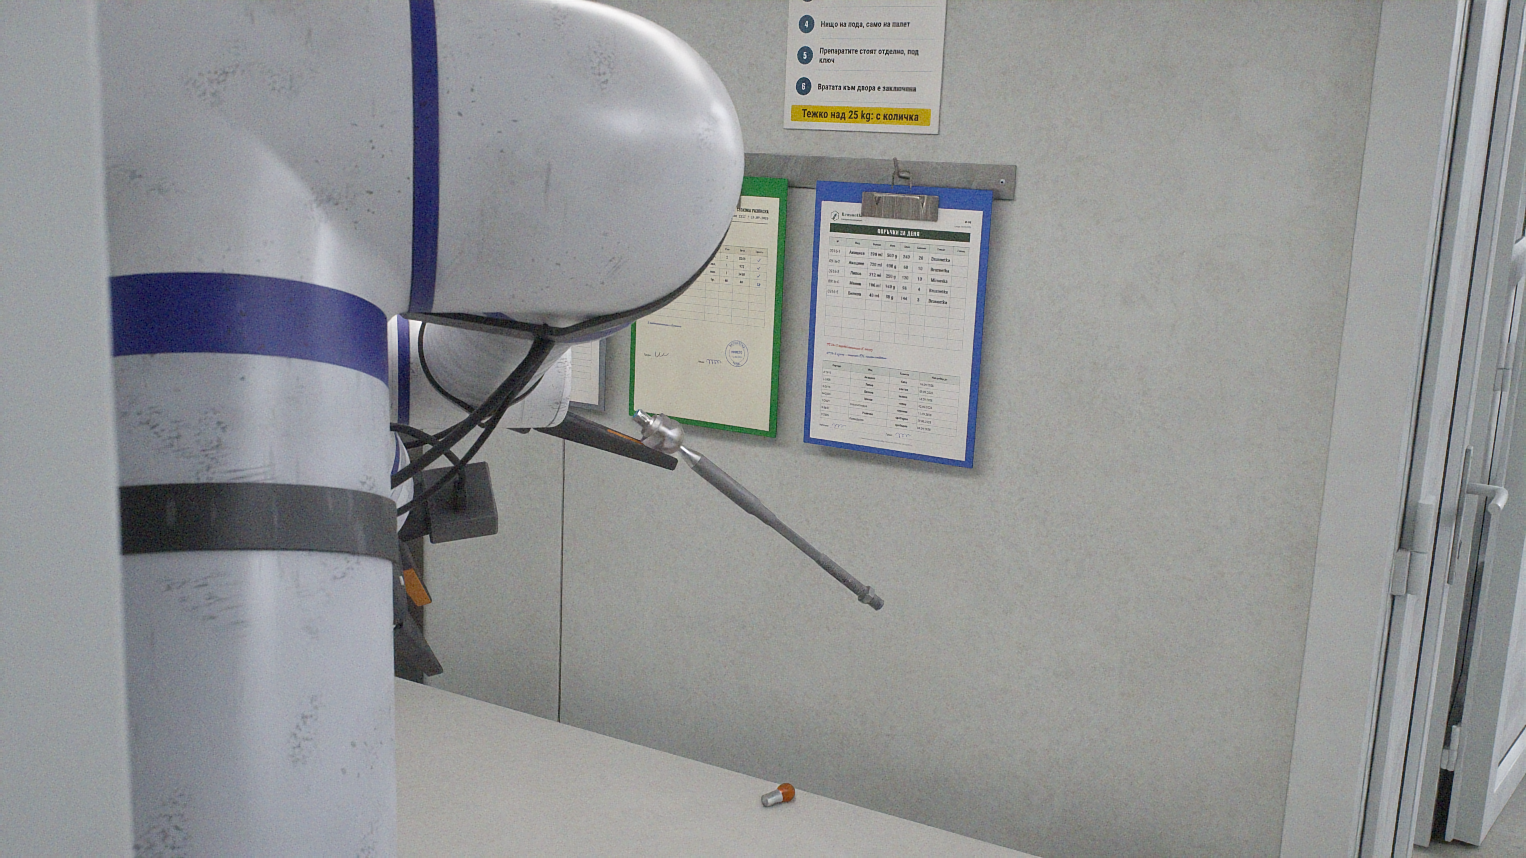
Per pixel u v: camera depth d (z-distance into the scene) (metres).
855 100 1.771
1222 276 1.589
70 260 0.158
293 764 0.441
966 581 1.795
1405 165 1.465
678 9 1.879
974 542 1.782
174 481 0.442
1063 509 1.719
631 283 0.541
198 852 0.423
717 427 1.917
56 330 0.158
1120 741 1.726
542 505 2.112
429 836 1.677
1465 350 2.190
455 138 0.487
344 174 0.480
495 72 0.492
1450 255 1.571
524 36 0.500
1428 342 1.595
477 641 2.214
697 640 2.010
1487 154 2.132
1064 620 1.739
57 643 0.163
